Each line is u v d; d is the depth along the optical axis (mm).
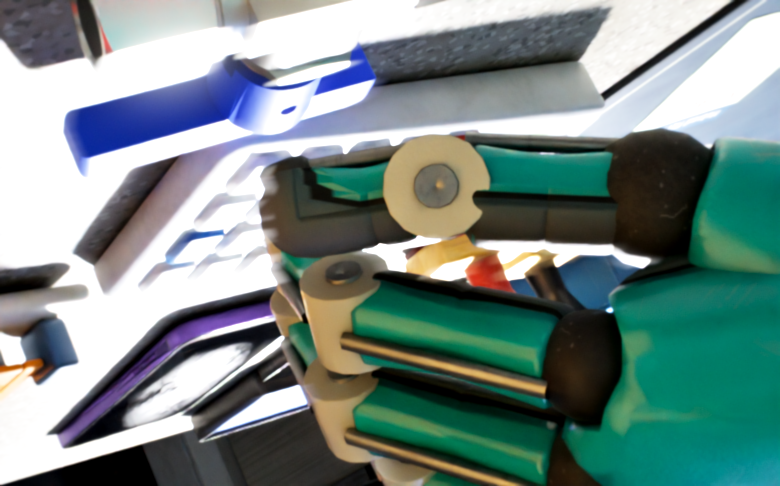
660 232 116
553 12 332
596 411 114
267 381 620
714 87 477
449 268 512
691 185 116
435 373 126
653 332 110
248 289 465
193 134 250
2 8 211
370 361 130
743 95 512
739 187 113
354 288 128
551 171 120
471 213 119
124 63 200
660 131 120
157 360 472
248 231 341
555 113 359
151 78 262
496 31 326
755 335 108
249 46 210
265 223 124
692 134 542
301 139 299
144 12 197
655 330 110
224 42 207
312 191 122
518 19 325
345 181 122
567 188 119
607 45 380
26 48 227
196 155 298
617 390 111
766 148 116
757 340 108
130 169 304
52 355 348
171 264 347
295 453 2352
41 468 617
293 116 250
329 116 306
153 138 244
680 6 376
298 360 151
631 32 378
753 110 552
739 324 109
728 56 442
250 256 369
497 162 120
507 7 314
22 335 359
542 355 115
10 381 351
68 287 352
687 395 109
